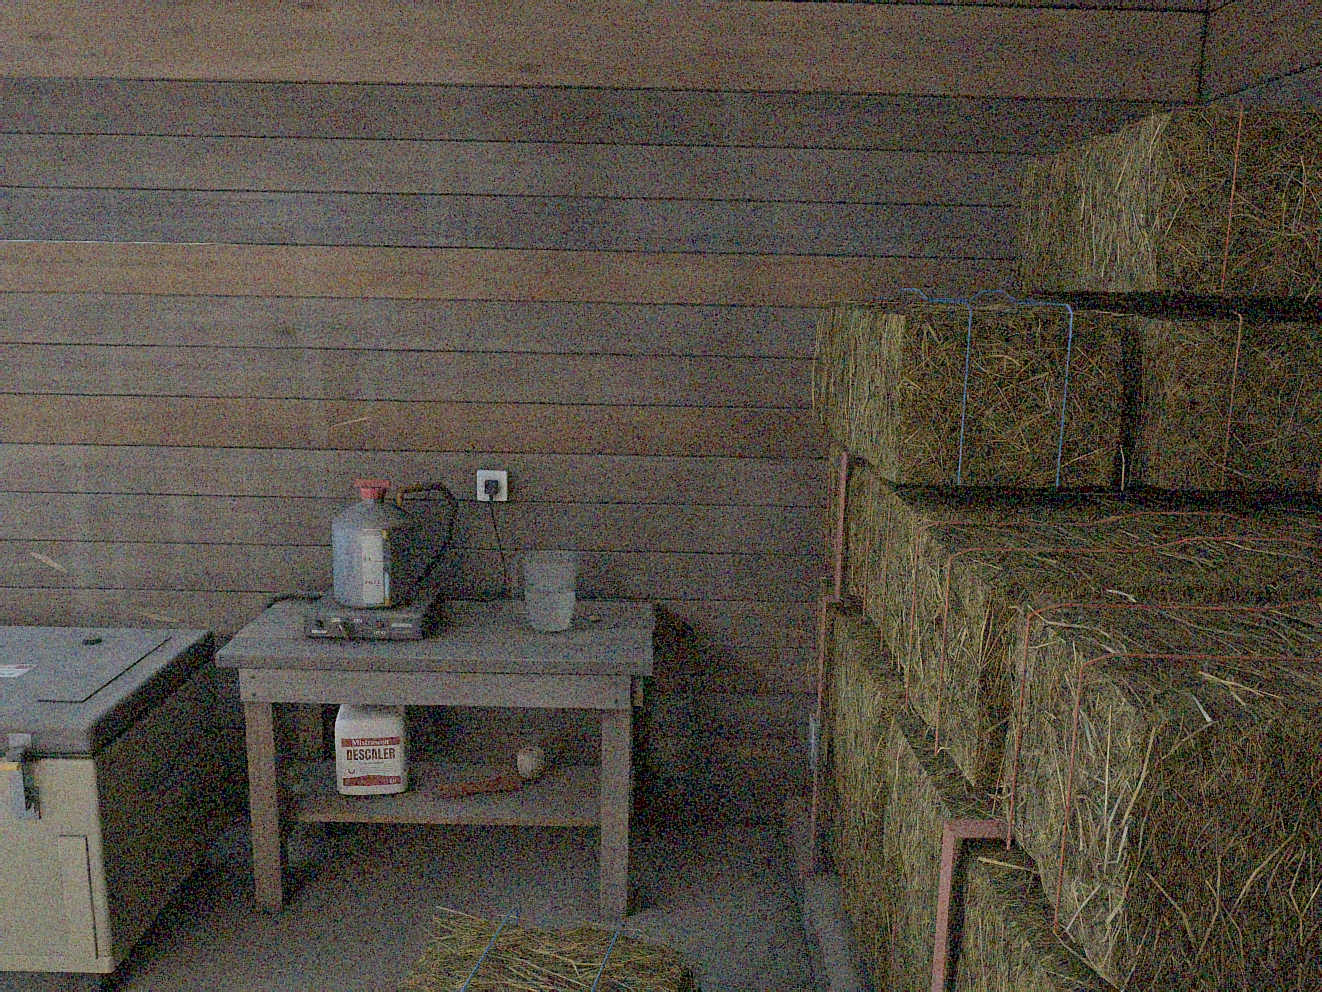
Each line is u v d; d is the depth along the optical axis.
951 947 1.547
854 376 2.333
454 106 2.834
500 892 2.835
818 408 2.771
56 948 2.289
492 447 3.003
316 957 2.543
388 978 2.472
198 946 2.573
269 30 2.797
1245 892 1.064
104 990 2.362
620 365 2.964
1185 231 1.889
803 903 2.783
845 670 2.430
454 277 2.917
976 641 1.533
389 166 2.862
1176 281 1.912
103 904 2.271
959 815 1.590
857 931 2.342
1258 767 1.038
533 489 3.027
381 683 2.590
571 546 3.057
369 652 2.600
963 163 2.867
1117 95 2.838
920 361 1.947
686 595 3.085
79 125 2.838
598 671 2.581
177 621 3.092
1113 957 1.096
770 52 2.814
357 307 2.930
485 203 2.881
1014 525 1.825
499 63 2.816
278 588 3.075
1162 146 1.884
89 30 2.795
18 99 2.825
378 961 2.534
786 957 2.583
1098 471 1.992
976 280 2.925
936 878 1.629
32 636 2.727
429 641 2.696
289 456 3.006
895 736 1.918
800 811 3.041
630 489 3.028
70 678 2.436
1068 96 2.838
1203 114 1.863
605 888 2.717
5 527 3.038
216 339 2.944
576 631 2.790
